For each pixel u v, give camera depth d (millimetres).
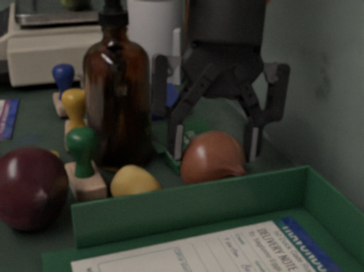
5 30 872
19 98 783
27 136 654
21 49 774
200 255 422
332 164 554
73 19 854
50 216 447
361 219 404
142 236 449
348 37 496
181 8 809
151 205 438
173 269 406
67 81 704
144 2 775
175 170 559
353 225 416
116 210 429
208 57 474
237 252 426
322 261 414
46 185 433
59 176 447
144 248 431
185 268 407
